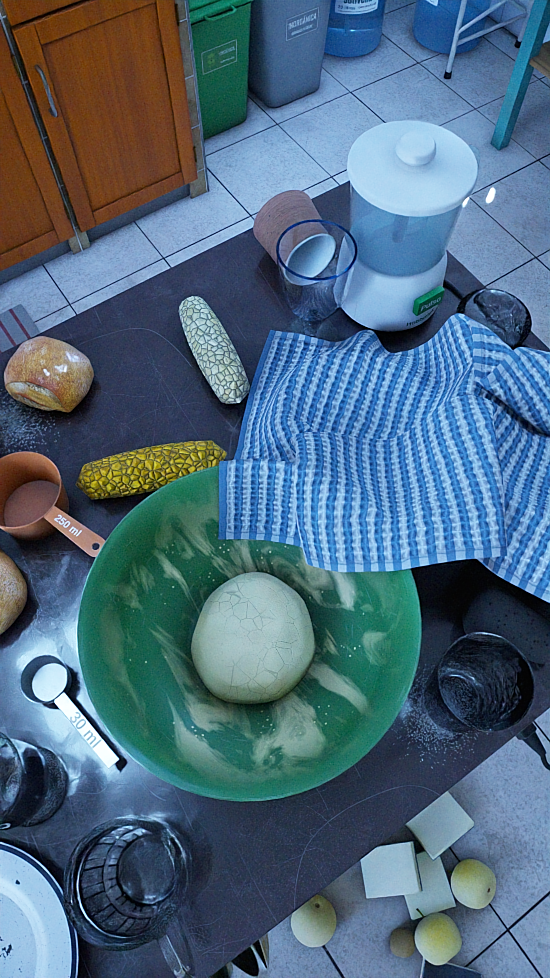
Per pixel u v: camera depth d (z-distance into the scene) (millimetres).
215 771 580
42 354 770
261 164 2211
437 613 702
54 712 657
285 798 626
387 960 1287
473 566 724
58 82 1585
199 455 730
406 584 604
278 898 592
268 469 647
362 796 628
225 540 704
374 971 1279
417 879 1288
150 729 599
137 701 616
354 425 738
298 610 655
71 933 562
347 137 2271
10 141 1629
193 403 808
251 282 887
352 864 604
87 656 575
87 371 790
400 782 633
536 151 2252
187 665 671
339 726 614
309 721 634
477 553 592
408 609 599
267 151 2238
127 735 552
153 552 671
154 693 636
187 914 586
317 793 628
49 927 566
